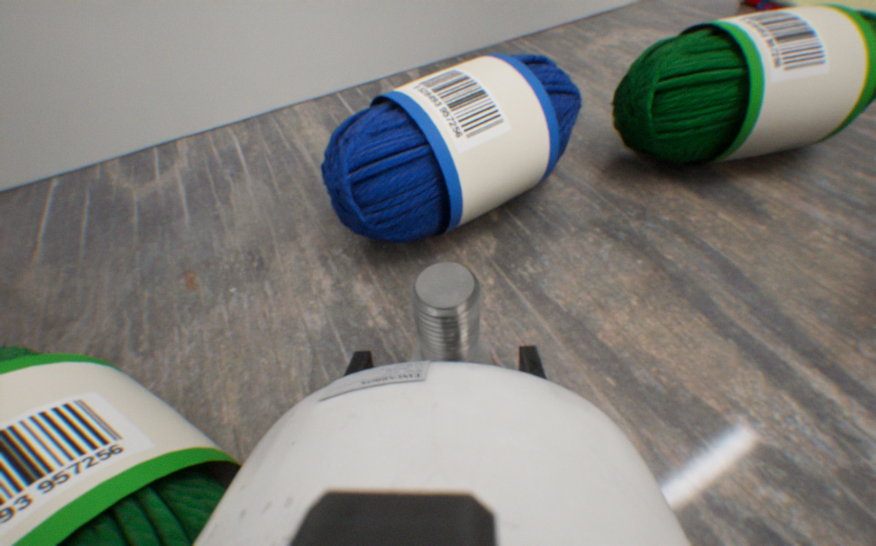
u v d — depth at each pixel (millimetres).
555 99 190
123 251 230
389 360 171
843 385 150
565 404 64
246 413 161
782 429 142
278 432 66
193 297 203
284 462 56
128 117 283
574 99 198
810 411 145
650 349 165
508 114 176
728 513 127
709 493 131
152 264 221
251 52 290
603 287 187
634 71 209
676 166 239
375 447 52
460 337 116
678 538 50
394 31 325
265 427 157
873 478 130
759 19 195
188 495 95
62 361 118
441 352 122
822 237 196
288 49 300
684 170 236
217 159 285
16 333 197
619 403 152
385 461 50
